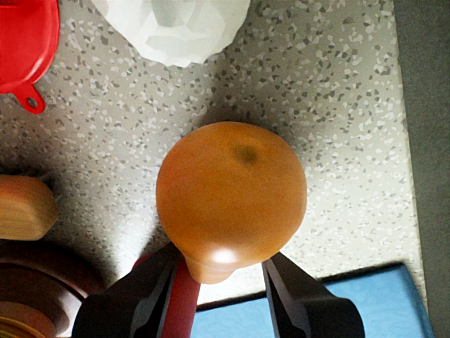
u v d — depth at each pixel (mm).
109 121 166
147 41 104
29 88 159
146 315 119
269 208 113
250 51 138
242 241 112
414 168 1162
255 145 125
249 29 133
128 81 152
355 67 137
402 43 934
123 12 96
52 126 172
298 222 124
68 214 209
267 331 251
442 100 1013
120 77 152
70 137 175
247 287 232
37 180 173
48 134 175
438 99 1013
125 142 172
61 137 175
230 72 145
